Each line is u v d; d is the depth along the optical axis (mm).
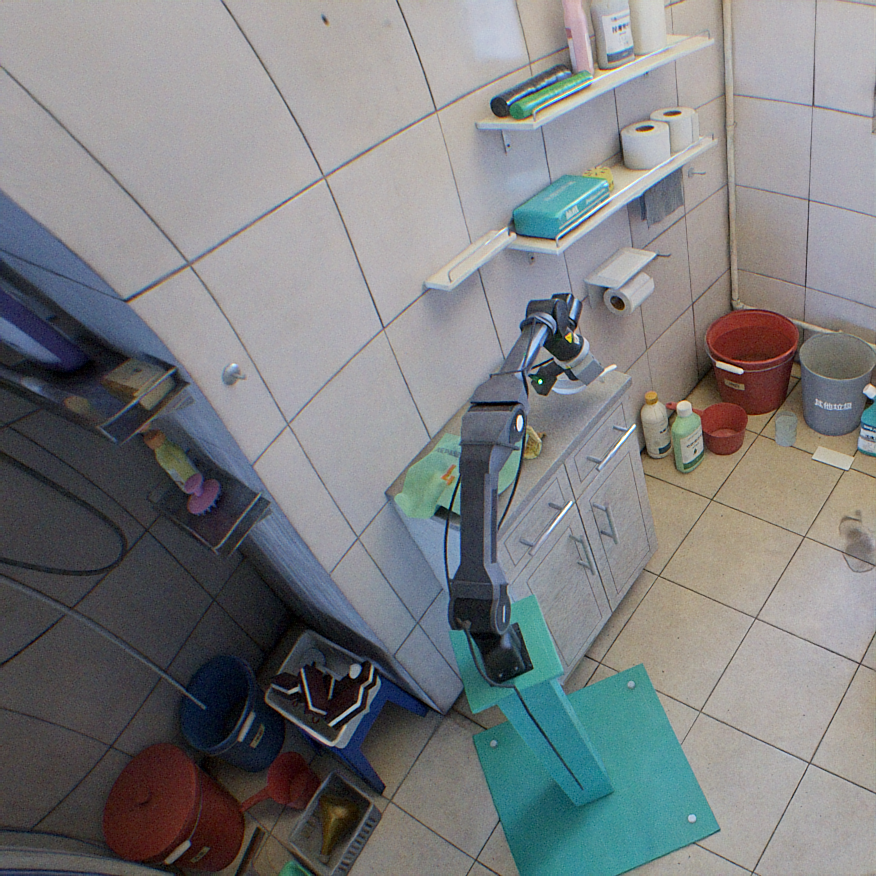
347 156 842
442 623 1701
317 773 1770
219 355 817
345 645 1853
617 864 1686
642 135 1344
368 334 1094
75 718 1317
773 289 2256
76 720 1320
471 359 1394
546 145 1223
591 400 1432
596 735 1836
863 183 1773
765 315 2270
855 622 2010
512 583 1419
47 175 603
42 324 785
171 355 755
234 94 690
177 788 1413
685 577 2070
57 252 648
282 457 1034
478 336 1377
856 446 2308
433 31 854
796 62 1489
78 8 595
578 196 1253
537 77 1027
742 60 1535
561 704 1321
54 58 591
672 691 1909
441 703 1822
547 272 1471
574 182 1279
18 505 1096
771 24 1408
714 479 2236
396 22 805
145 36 626
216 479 1104
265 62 703
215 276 756
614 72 1127
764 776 1808
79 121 609
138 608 1389
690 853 1716
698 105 1587
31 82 585
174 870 1597
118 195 642
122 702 1419
